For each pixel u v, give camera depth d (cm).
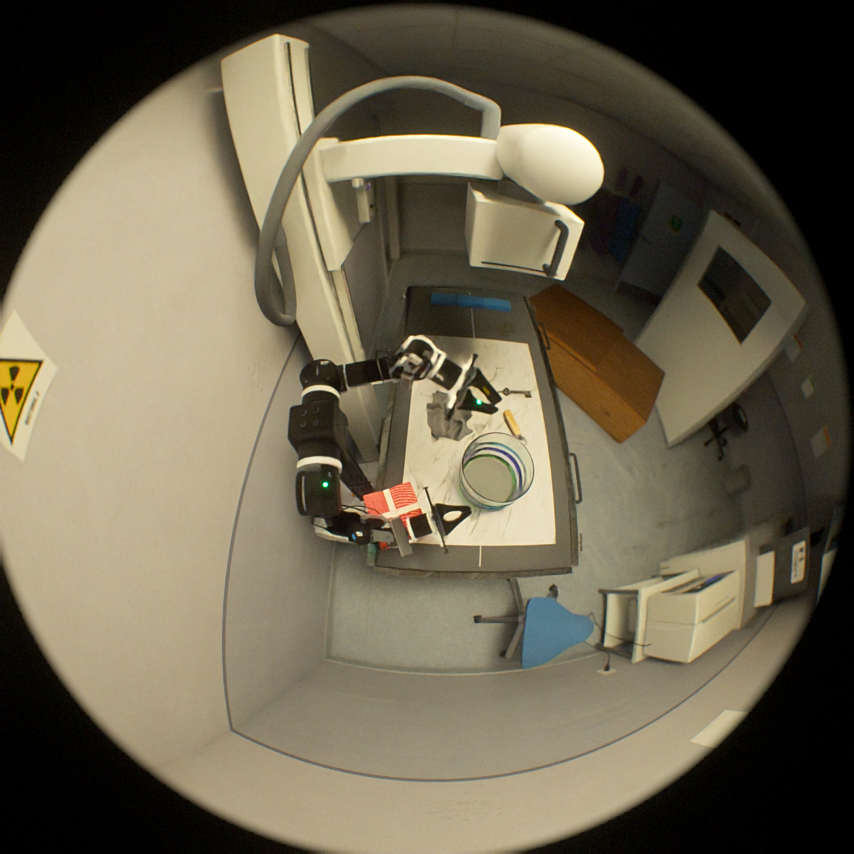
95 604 13.3
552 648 84.0
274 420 84.2
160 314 32.5
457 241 297.6
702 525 143.6
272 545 81.7
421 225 279.9
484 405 52.8
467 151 32.2
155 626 26.0
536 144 20.3
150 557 31.1
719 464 168.4
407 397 111.3
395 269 298.7
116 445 26.1
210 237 38.5
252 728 35.0
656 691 39.5
